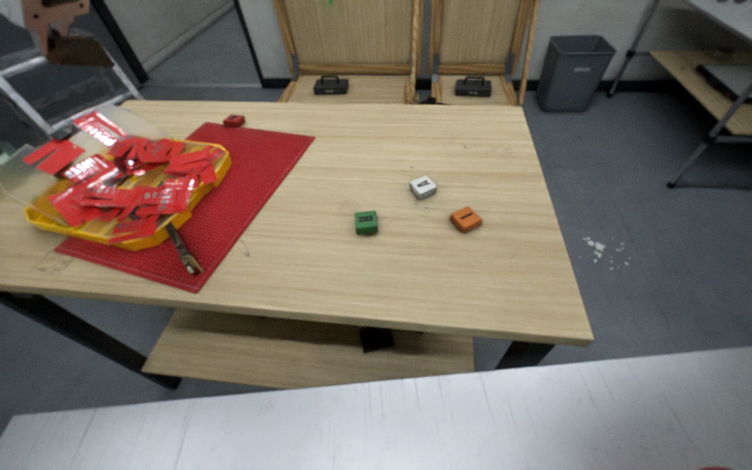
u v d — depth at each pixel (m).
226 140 0.811
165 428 0.423
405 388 0.440
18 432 0.428
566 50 2.203
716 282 1.357
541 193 0.637
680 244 1.491
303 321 1.102
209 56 3.252
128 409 0.440
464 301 0.494
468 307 0.487
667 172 1.810
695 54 2.038
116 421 0.431
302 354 1.029
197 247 0.587
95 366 1.257
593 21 2.111
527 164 0.697
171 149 0.745
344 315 0.489
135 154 0.678
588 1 2.036
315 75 2.497
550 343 0.472
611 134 2.067
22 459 0.408
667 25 2.079
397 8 2.134
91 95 2.425
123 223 0.595
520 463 0.381
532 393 0.428
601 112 2.237
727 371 0.434
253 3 2.274
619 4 2.028
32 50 1.452
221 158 0.757
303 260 0.560
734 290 1.330
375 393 0.438
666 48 2.174
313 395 0.440
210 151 0.737
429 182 0.647
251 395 0.444
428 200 0.640
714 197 1.670
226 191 0.683
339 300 0.506
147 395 1.178
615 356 1.185
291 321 1.104
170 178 0.700
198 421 0.426
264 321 1.109
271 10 2.293
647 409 0.410
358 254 0.562
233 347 1.055
